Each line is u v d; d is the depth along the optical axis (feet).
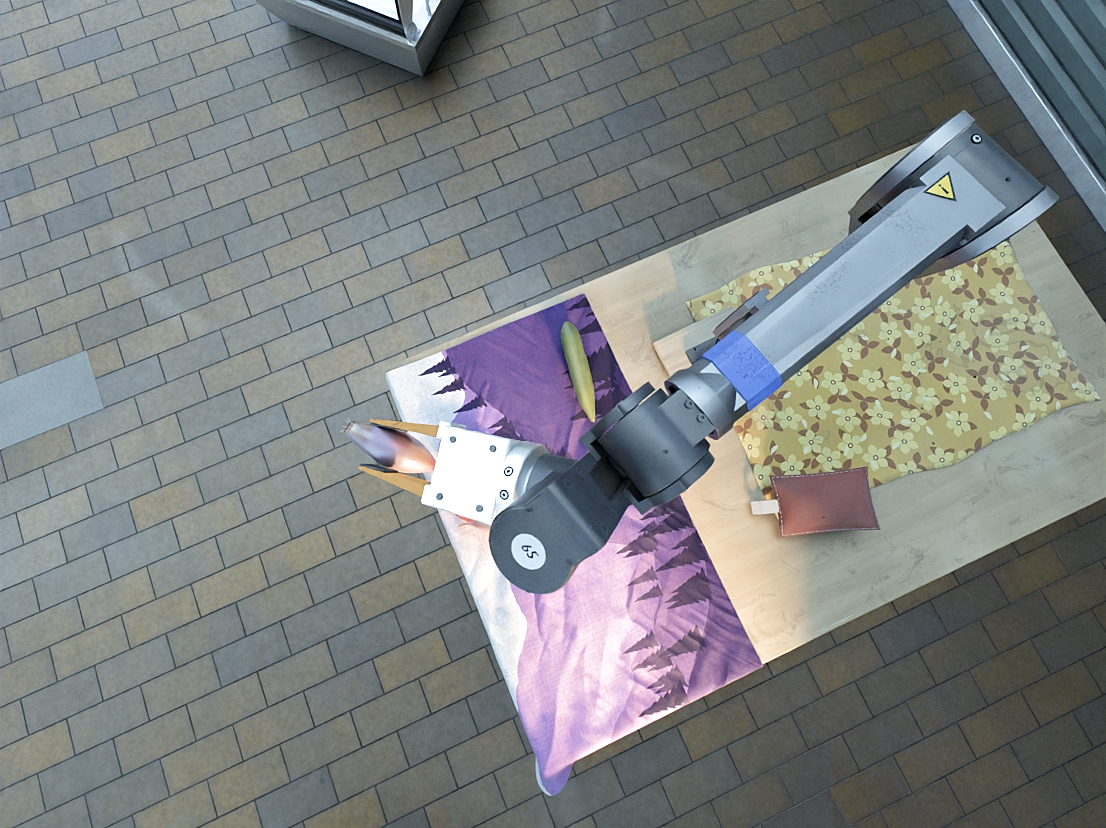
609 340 2.312
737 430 2.234
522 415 2.246
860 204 1.052
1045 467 2.213
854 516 2.019
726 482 2.198
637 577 2.124
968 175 0.832
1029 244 2.399
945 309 2.338
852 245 0.852
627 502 0.907
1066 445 2.230
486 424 2.239
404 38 4.799
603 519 0.786
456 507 1.062
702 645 2.077
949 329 2.321
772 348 0.856
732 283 2.357
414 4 5.320
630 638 2.081
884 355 2.299
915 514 2.176
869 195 0.989
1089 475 2.207
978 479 2.203
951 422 2.244
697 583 2.120
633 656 2.069
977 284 2.360
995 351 2.303
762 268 2.371
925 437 2.231
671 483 0.851
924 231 0.834
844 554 2.145
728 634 2.085
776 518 2.171
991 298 2.348
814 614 2.102
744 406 0.863
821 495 2.039
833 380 2.277
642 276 2.368
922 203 0.837
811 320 0.850
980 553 2.148
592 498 0.809
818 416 2.248
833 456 2.216
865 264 0.844
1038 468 2.212
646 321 2.329
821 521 2.038
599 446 0.960
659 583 2.120
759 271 2.368
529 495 0.835
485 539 2.150
